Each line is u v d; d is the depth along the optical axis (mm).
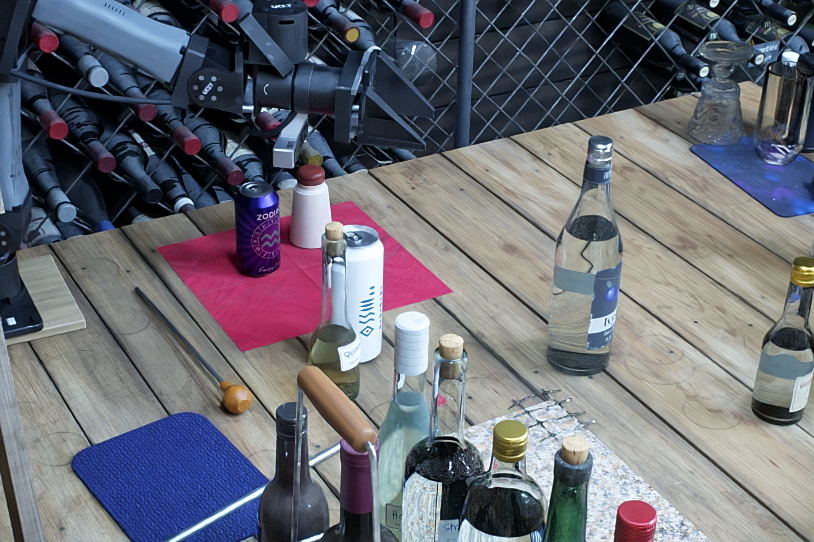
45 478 1531
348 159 2494
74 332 1778
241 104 1632
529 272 1932
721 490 1541
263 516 1299
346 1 2613
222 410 1645
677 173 2202
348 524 1097
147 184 2241
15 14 1566
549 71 2939
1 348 1283
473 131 2911
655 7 2984
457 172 2187
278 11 1596
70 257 1937
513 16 2825
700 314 1850
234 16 2161
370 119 1621
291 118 1661
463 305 1855
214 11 2171
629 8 2899
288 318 1816
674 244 2008
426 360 1296
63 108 2259
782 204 2116
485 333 1798
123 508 1486
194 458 1561
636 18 2672
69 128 2228
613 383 1710
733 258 1978
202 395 1669
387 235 2009
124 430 1608
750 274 1941
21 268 1882
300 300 1854
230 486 1521
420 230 2026
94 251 1953
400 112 1704
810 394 1700
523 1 2820
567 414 1652
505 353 1760
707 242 2016
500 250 1982
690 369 1740
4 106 1647
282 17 1586
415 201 2102
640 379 1719
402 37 2713
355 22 2413
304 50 1625
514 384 1704
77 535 1454
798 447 1610
